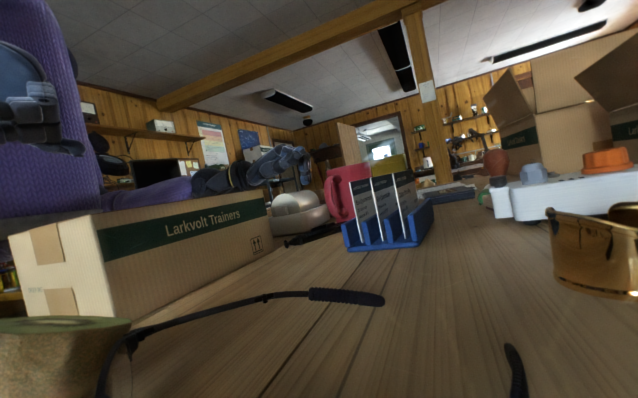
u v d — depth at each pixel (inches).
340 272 9.11
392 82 168.91
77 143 10.93
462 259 7.96
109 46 82.62
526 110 22.11
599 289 4.77
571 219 4.96
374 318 5.68
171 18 76.21
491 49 148.02
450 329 4.76
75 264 8.60
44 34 18.27
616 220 6.05
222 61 104.05
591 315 4.39
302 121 219.37
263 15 82.76
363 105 208.71
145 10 71.55
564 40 149.69
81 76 95.15
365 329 5.33
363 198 12.44
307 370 4.47
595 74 15.19
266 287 9.13
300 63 118.95
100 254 7.98
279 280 9.60
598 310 4.48
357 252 11.19
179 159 130.12
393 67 139.44
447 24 111.15
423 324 5.09
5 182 14.83
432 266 7.91
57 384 4.23
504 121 27.91
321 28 93.66
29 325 4.67
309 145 240.57
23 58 9.67
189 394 4.47
